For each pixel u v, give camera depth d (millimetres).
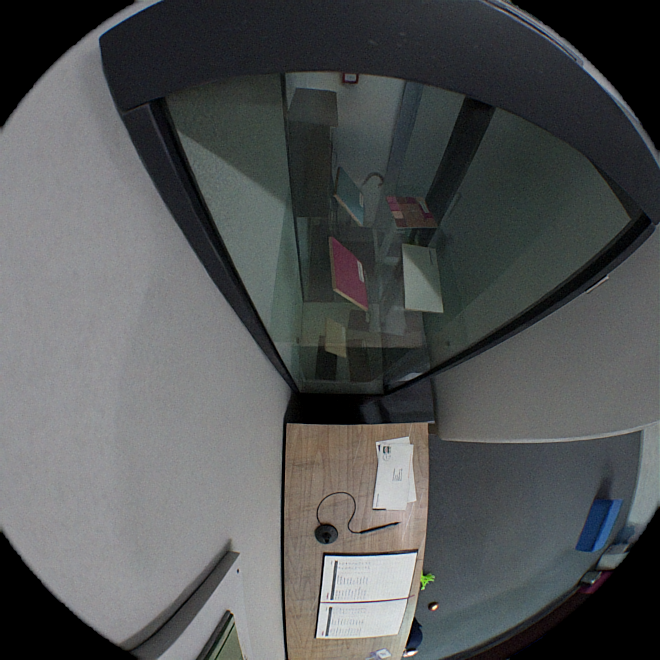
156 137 87
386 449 738
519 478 1436
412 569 573
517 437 429
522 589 962
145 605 69
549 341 365
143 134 84
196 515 184
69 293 79
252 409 419
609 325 225
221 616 134
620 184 68
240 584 210
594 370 253
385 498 680
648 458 1003
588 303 269
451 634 857
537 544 1165
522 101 60
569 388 306
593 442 1465
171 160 103
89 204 82
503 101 64
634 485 1075
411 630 802
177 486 164
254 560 344
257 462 438
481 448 1547
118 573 67
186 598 118
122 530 89
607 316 229
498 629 734
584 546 895
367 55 59
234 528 277
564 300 224
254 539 365
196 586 142
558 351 341
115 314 114
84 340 90
